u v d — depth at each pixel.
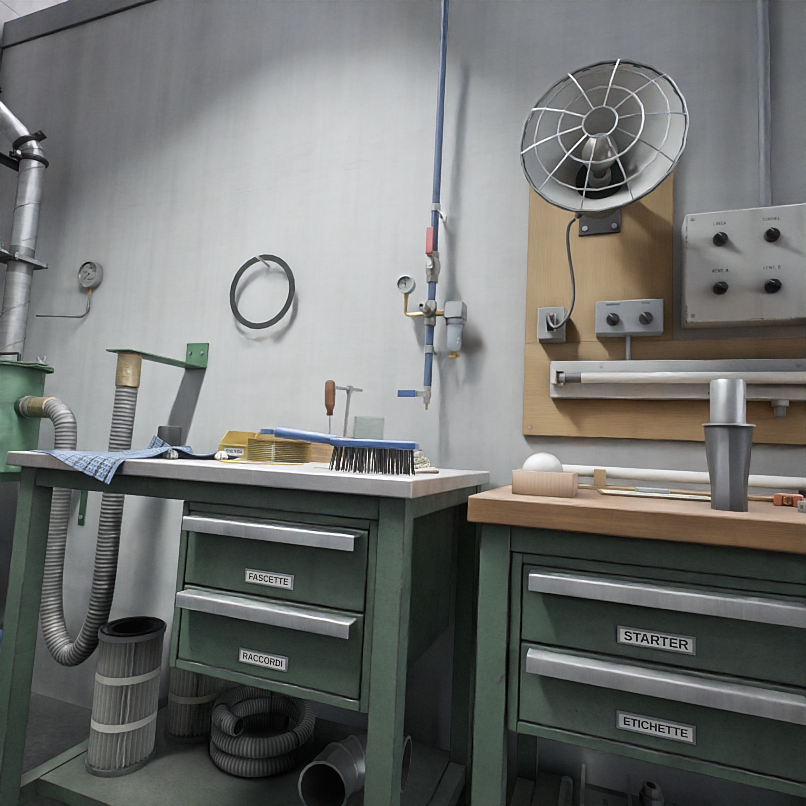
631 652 0.741
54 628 1.504
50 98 2.201
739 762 0.685
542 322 1.335
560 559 0.785
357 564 0.864
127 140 2.018
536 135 1.050
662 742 0.717
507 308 1.442
